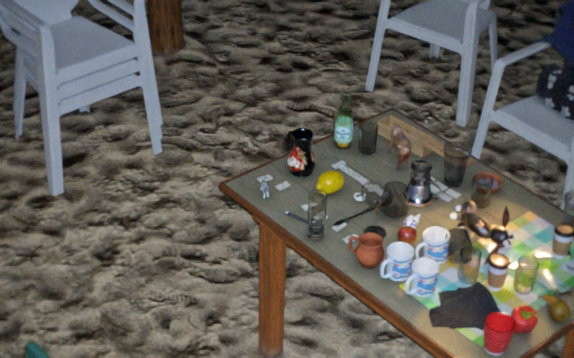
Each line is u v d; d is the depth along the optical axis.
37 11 5.013
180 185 5.036
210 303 4.392
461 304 3.252
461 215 3.455
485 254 3.468
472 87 5.434
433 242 3.361
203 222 4.823
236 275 4.535
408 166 3.860
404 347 4.205
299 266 4.589
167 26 5.883
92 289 4.435
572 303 3.284
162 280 4.492
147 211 4.869
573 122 4.773
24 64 4.997
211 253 4.647
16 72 5.075
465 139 5.412
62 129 5.403
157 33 5.904
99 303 4.363
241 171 5.138
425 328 3.184
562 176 5.179
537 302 3.284
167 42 5.933
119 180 5.055
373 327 4.296
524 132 4.729
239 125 5.466
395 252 3.375
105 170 5.121
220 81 5.815
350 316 4.344
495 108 5.661
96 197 4.942
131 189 5.001
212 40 6.181
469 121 5.558
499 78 4.745
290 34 6.261
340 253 3.458
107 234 4.727
